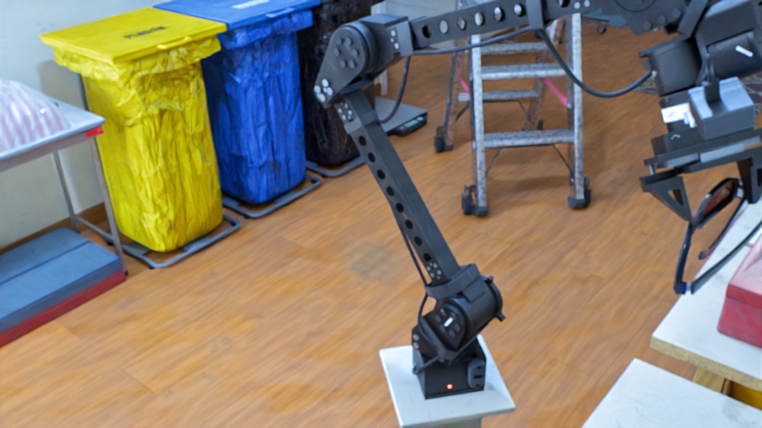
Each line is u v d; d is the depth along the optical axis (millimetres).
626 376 950
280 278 2495
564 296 2383
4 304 2220
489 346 2172
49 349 2181
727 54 633
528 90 3223
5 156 1991
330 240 2705
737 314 990
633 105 3851
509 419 1915
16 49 2373
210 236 2742
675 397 914
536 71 2710
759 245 1061
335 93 977
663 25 684
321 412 1947
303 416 1935
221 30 2366
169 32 2294
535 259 2576
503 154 3334
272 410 1955
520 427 1890
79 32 2325
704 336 1017
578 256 2589
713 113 566
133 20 2438
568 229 2751
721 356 980
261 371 2090
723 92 578
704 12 634
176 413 1948
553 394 1993
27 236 2612
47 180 2617
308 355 2148
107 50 2133
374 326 2262
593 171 3173
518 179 3114
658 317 2279
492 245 2660
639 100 3915
